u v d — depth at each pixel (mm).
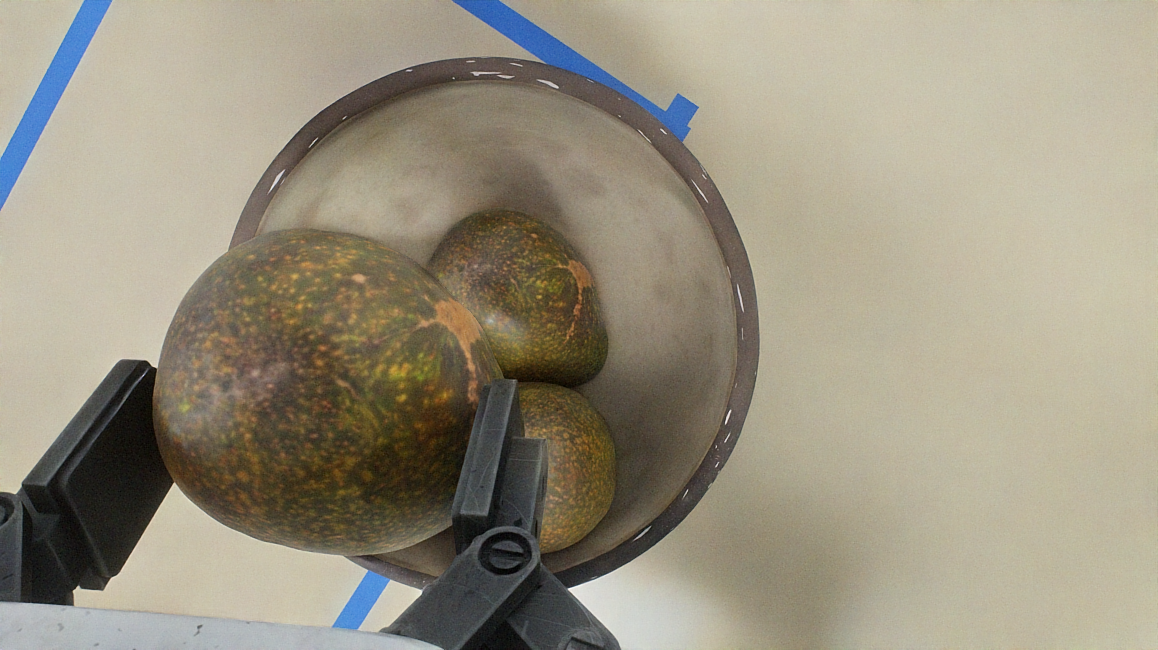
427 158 401
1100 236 419
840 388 434
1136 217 417
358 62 426
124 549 183
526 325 348
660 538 350
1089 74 411
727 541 445
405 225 414
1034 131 415
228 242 440
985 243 422
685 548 447
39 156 439
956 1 410
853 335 430
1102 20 407
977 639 445
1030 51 411
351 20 424
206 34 428
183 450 168
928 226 422
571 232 415
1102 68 410
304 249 176
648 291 411
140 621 131
